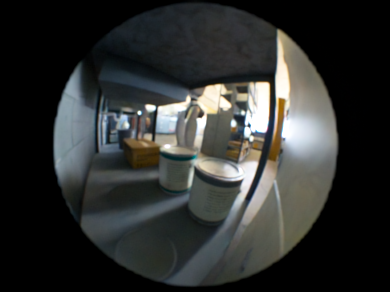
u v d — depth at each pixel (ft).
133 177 1.339
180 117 2.745
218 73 1.260
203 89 2.338
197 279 0.215
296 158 0.440
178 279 0.203
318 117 0.204
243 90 5.074
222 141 5.700
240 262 0.349
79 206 0.438
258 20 0.212
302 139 0.389
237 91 5.336
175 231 0.641
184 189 1.242
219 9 0.220
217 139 5.927
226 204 0.712
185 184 1.231
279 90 7.458
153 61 1.019
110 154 1.910
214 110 27.987
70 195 0.338
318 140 0.206
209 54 0.841
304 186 0.245
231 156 5.518
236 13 0.221
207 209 0.731
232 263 0.444
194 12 0.275
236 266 0.336
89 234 0.232
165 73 1.391
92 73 0.786
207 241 0.566
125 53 0.700
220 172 0.802
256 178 1.127
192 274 0.254
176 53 0.867
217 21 0.347
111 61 0.660
